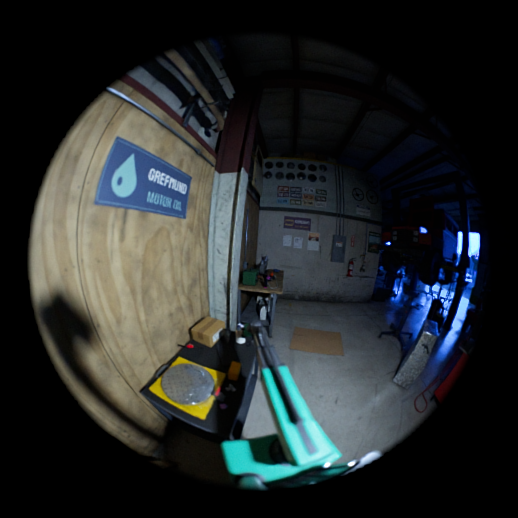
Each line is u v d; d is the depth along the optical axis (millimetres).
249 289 2122
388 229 10813
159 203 666
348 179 3117
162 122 417
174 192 770
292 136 3109
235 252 1339
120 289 457
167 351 749
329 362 1533
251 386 1087
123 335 429
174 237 858
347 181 3134
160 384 464
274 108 1963
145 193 544
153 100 260
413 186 2482
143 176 493
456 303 844
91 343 223
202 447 334
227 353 879
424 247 1810
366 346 1697
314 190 3359
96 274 322
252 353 925
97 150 169
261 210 3682
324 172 3219
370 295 3457
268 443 180
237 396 538
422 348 629
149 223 624
